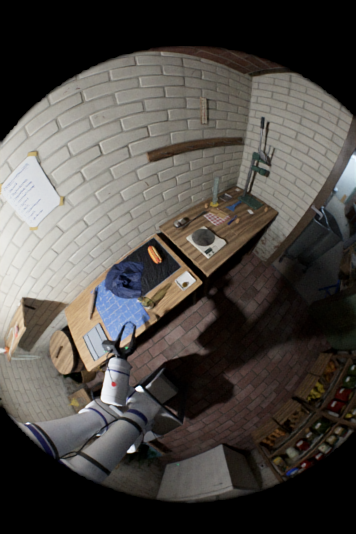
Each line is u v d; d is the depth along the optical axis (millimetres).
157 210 847
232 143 675
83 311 757
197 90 229
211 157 731
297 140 398
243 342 1286
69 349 657
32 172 154
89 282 840
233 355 1235
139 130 348
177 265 865
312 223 932
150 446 575
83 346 652
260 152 614
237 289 1541
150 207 788
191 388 1104
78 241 576
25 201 203
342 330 802
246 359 1201
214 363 1216
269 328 1318
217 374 1158
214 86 209
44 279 504
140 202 708
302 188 666
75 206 438
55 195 317
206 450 641
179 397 1059
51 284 567
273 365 1124
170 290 799
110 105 161
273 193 933
